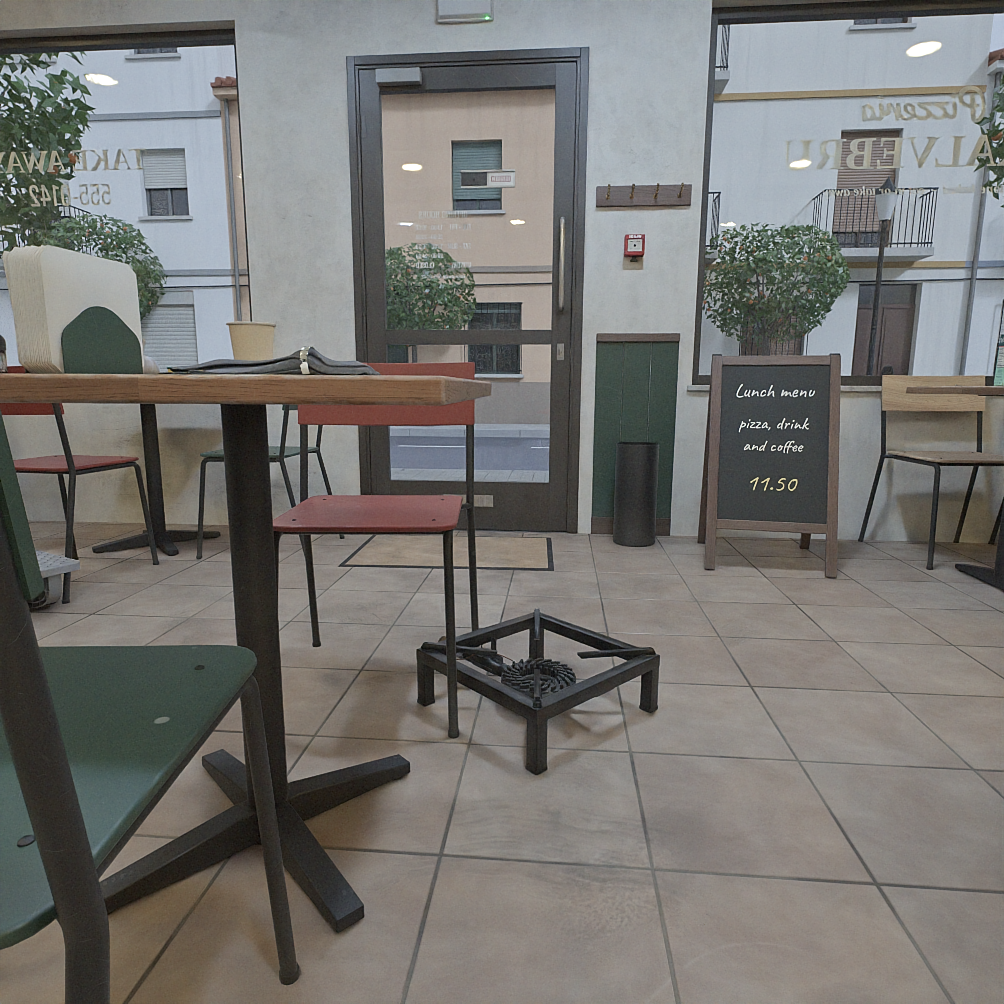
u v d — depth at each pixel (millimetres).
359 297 3259
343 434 3398
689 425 3238
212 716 579
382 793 1210
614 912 938
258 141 3186
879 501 3221
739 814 1155
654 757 1332
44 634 1975
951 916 934
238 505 976
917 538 3235
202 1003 797
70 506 2271
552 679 1560
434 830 1110
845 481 3219
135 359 1006
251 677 703
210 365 847
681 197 3045
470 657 1667
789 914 937
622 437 3265
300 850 992
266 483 994
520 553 2943
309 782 1145
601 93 3018
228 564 2758
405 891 976
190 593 2371
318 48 3091
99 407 3488
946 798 1203
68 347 890
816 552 3006
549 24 2988
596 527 3352
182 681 639
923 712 1523
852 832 1110
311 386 623
